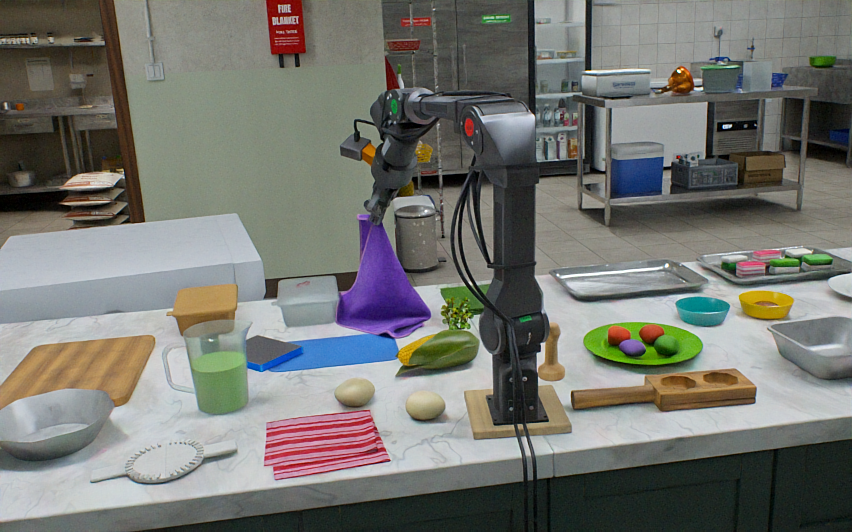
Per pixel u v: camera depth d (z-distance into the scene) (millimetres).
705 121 8041
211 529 1067
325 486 1049
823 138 8373
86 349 1501
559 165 7928
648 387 1213
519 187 1080
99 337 1602
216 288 1697
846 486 1231
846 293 1618
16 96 7566
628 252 5213
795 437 1151
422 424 1185
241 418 1229
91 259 2061
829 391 1232
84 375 1382
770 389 1247
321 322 1632
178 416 1245
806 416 1158
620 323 1503
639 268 1874
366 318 1628
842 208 6156
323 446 1124
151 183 4344
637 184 6037
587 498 1151
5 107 7425
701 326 1520
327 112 4400
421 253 4931
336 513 1091
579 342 1469
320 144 4438
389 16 7132
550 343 1305
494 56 7372
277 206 4486
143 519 1019
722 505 1202
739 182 6268
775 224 5763
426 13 7177
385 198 1481
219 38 4214
